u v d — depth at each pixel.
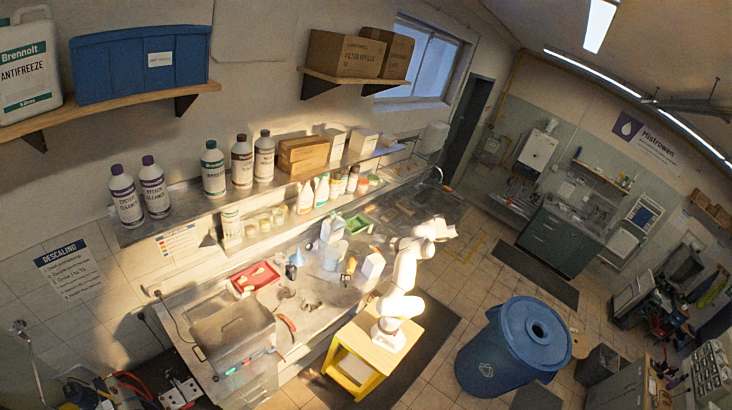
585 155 3.193
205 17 0.694
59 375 0.651
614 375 1.710
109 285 0.921
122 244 0.707
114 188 0.657
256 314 1.102
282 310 1.453
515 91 3.581
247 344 1.018
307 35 1.030
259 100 1.069
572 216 3.286
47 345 0.700
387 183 2.013
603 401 1.579
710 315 2.035
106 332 0.990
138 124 0.742
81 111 0.418
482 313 2.764
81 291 0.803
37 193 0.538
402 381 2.012
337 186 1.631
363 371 1.812
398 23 1.499
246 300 1.146
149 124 0.774
